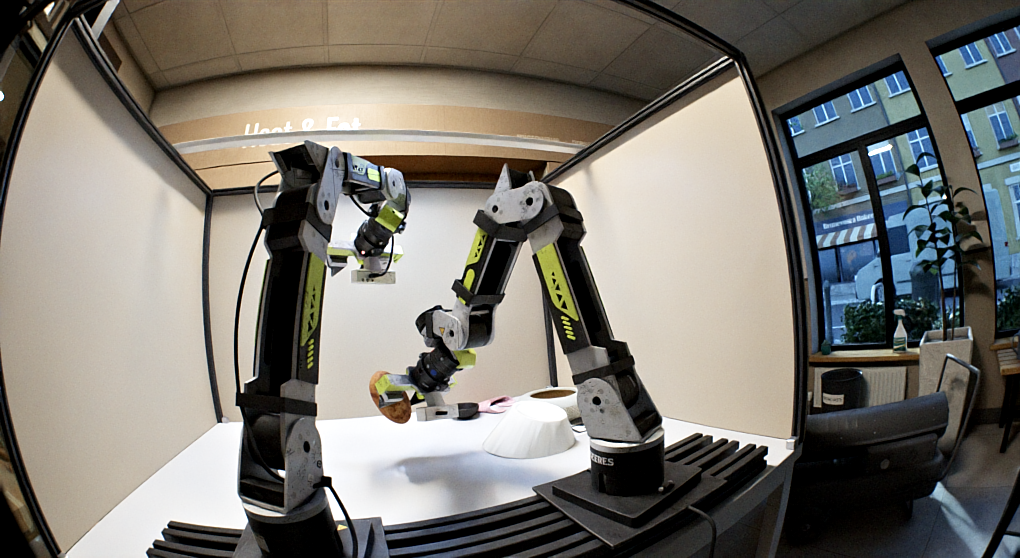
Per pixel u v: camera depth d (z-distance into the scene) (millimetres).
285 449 258
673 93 720
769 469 433
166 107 1372
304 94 1778
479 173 2129
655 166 822
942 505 478
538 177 2150
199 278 817
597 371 421
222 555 211
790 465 457
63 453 128
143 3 659
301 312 327
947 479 580
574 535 336
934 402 692
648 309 874
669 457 505
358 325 1059
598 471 402
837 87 1718
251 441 252
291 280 376
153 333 515
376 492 526
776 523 456
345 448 739
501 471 624
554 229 470
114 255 372
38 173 126
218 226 891
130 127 375
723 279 670
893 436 776
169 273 620
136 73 1024
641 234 886
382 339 1084
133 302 440
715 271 688
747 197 604
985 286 786
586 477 447
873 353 1592
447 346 601
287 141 742
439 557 301
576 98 2489
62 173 187
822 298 2126
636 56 2143
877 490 723
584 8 1676
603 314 485
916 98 1146
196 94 1473
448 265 1201
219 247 888
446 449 755
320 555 233
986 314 769
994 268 756
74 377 210
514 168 2107
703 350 718
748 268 614
